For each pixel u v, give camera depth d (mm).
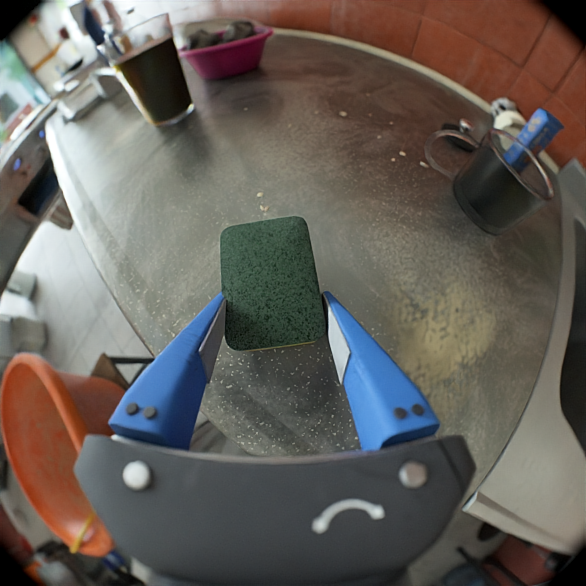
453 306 151
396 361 143
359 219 172
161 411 51
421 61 251
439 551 625
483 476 111
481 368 137
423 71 264
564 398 239
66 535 172
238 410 137
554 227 170
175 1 278
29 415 354
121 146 222
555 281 151
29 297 1136
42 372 287
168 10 322
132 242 176
